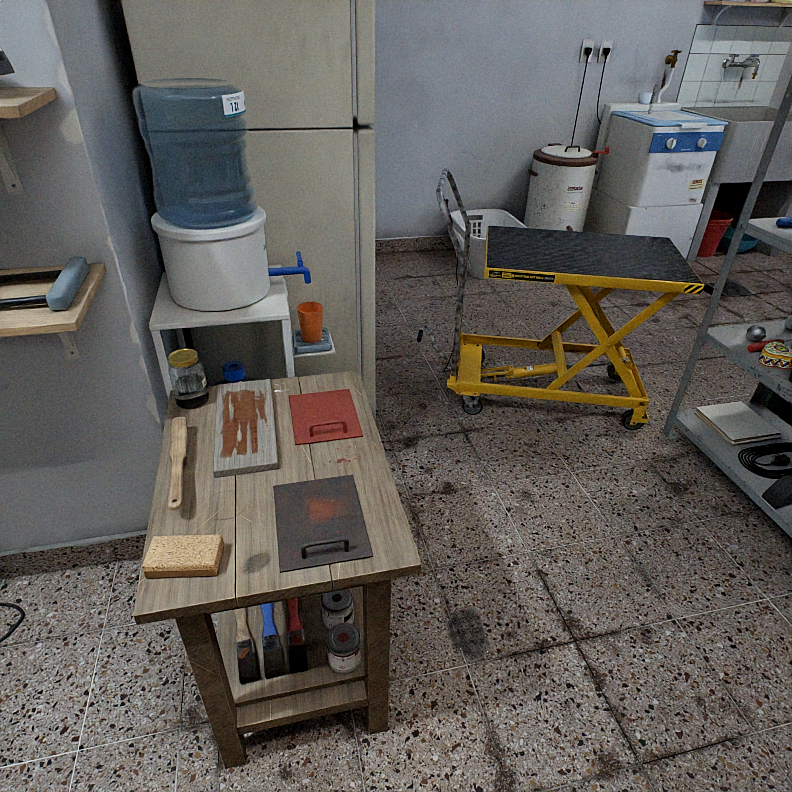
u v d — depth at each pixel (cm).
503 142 355.6
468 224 226.8
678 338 287.5
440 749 126.4
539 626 152.1
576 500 191.3
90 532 160.2
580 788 120.7
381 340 279.0
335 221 170.5
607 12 327.7
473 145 352.3
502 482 197.7
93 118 115.4
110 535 162.4
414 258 369.8
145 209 157.4
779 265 374.1
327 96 151.4
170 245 133.9
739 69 363.6
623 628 152.1
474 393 222.6
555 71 339.2
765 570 169.0
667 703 135.9
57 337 127.3
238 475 108.0
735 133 327.8
